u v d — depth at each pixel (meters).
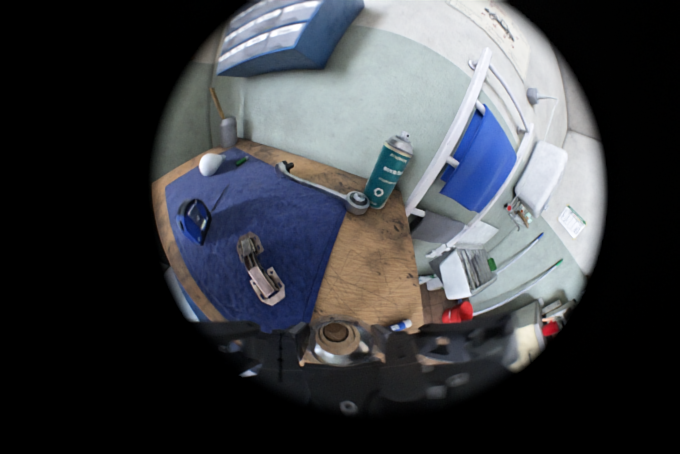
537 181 0.192
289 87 0.196
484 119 0.174
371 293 0.125
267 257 0.093
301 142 0.314
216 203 0.068
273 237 0.120
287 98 0.218
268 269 0.081
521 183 0.303
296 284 0.090
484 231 0.574
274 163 0.248
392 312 0.104
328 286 0.112
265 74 0.129
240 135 0.245
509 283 0.407
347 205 0.227
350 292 0.116
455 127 0.214
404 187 0.405
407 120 0.282
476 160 0.251
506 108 0.176
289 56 0.078
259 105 0.200
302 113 0.259
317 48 0.097
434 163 0.276
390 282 0.148
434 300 0.778
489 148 0.223
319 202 0.221
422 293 0.843
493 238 0.712
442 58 0.144
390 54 0.161
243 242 0.074
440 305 0.723
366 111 0.271
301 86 0.204
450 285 0.457
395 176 0.236
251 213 0.119
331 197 0.247
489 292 0.580
